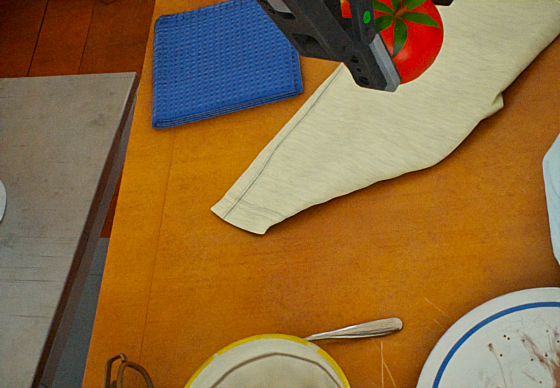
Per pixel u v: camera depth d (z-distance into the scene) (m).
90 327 1.421
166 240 0.874
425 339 0.748
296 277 0.813
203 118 0.942
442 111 0.848
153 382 0.796
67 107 1.229
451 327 0.726
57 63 2.155
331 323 0.779
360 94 0.890
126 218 0.902
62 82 1.258
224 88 0.943
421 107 0.861
